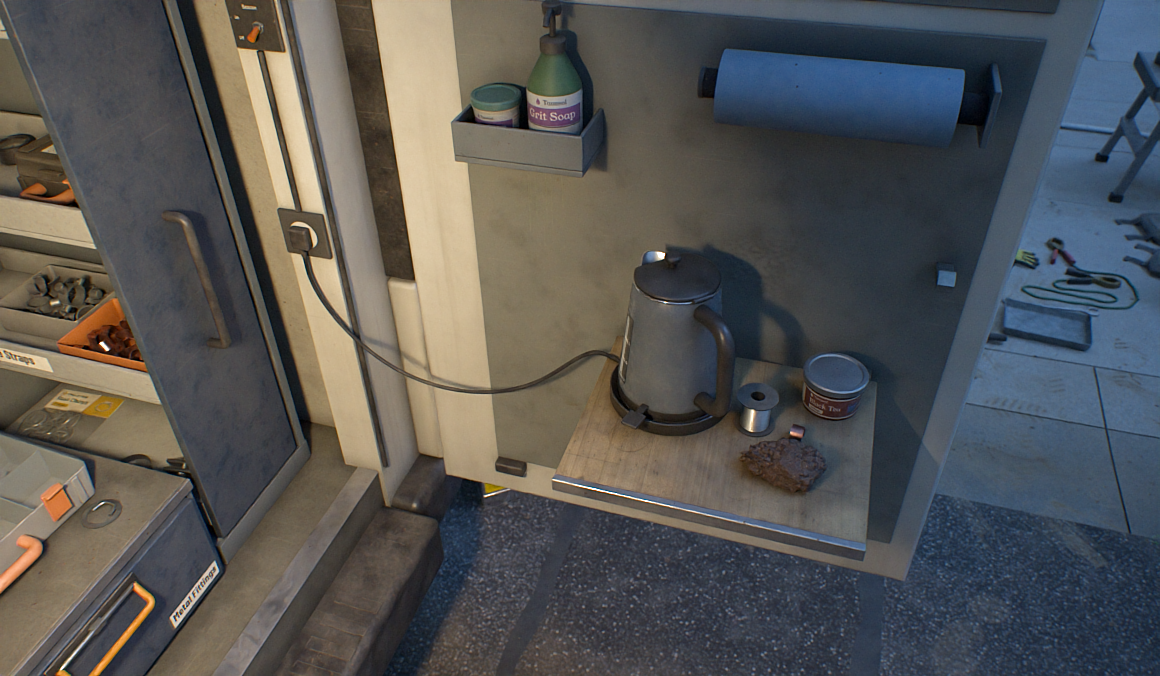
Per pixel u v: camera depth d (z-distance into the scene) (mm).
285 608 1506
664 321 1146
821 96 1010
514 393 1611
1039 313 3024
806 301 1298
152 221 1260
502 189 1349
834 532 1092
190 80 1289
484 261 1446
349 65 1379
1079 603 2125
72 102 1095
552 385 1568
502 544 2305
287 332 1733
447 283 1507
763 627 2091
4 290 1617
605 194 1297
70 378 1403
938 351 1278
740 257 1289
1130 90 4550
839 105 1007
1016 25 998
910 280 1225
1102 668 1988
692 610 2132
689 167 1228
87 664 1266
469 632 2097
